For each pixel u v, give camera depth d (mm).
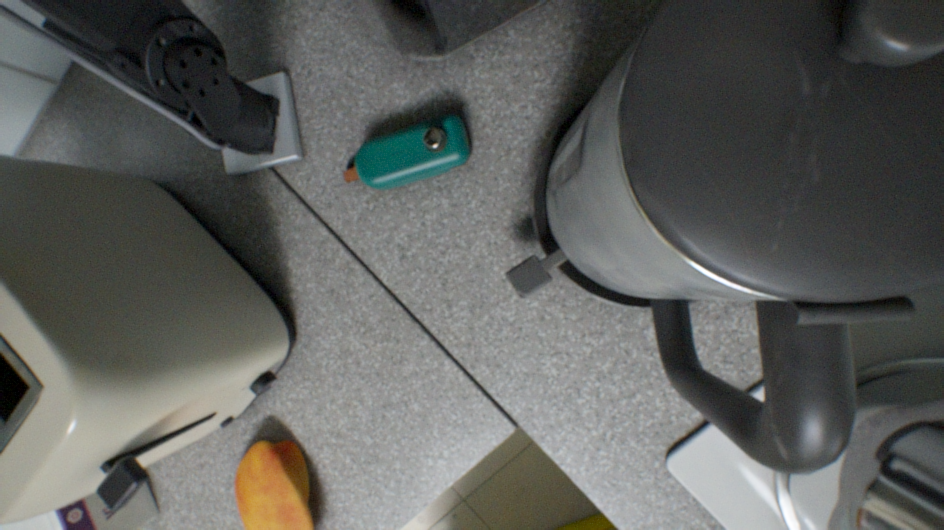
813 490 268
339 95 371
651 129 119
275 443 415
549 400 350
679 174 117
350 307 385
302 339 399
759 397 308
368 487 395
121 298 264
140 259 302
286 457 399
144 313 268
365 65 364
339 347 390
